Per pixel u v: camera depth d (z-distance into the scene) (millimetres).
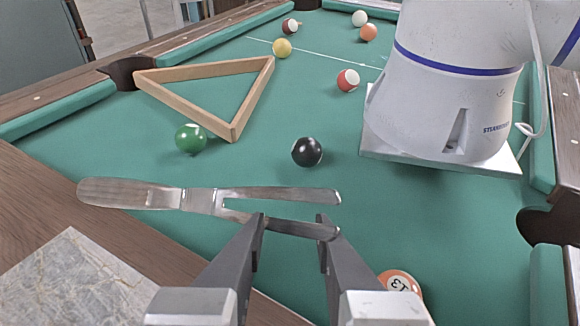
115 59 733
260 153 548
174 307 73
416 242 415
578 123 571
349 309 74
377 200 470
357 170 520
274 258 392
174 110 646
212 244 405
